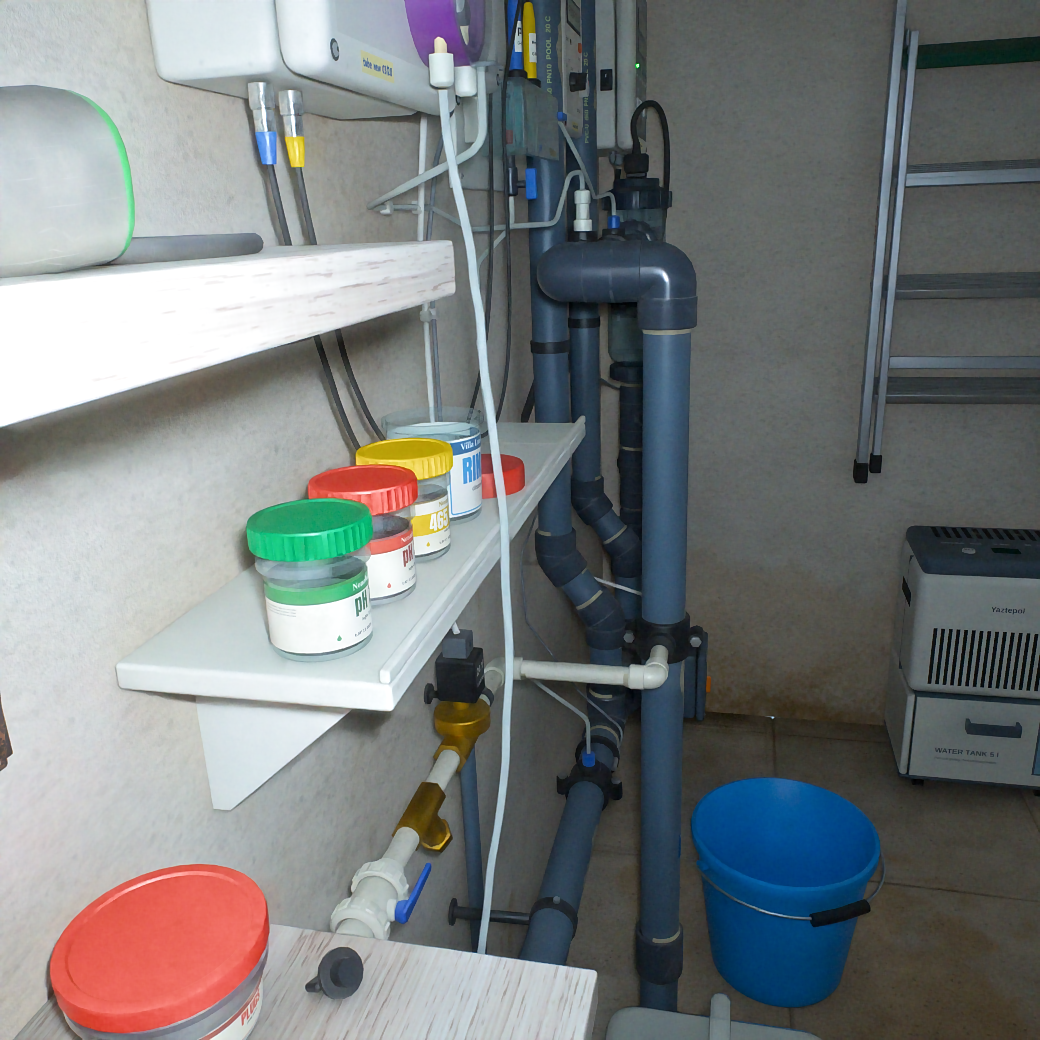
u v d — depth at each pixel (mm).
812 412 2030
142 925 406
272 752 543
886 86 1805
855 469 1994
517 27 998
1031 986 1469
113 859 477
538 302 1269
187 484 529
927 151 1824
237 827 598
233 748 549
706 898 1489
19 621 408
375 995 426
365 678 444
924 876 1718
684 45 1861
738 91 1865
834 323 1962
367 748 811
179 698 529
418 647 477
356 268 257
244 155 577
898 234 1805
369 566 516
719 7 1826
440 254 328
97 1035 368
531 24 1062
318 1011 419
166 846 522
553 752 1696
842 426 2025
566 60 1267
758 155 1894
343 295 249
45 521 421
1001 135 1788
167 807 522
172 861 528
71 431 435
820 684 2225
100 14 445
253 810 617
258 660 467
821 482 2074
